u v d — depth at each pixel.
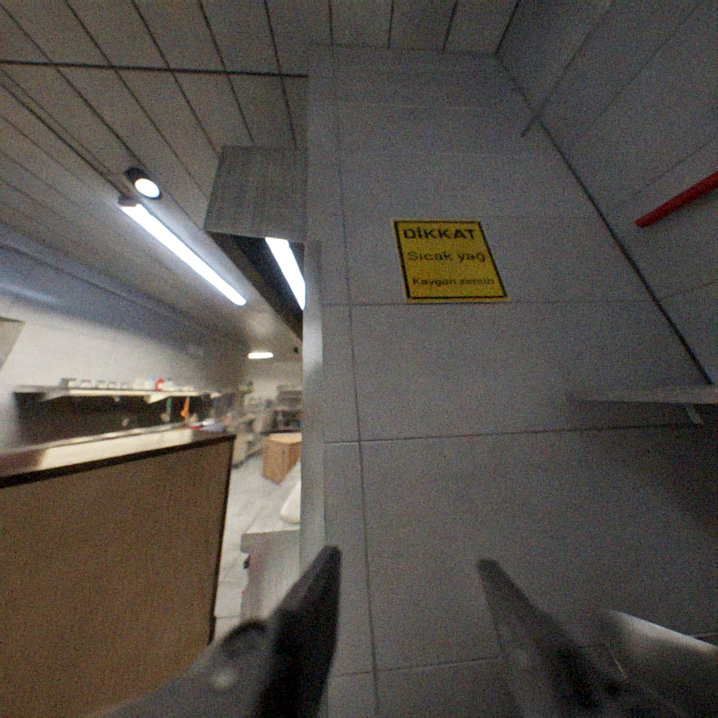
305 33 0.636
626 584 0.231
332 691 0.194
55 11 0.585
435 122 0.535
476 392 0.298
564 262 0.390
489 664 0.205
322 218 0.401
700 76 0.312
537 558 0.235
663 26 0.343
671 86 0.339
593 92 0.440
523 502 0.253
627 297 0.369
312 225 0.394
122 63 0.678
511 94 0.603
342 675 0.199
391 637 0.208
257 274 0.738
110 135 0.858
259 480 2.280
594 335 0.339
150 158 0.944
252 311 2.625
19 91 0.729
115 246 1.458
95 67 0.686
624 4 0.387
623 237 0.407
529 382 0.306
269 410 5.367
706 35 0.305
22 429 1.292
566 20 0.482
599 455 0.276
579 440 0.281
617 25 0.398
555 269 0.383
